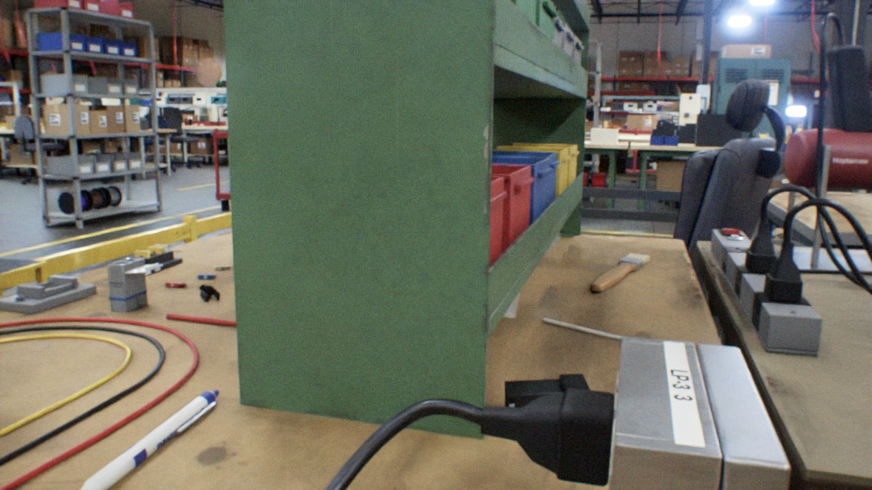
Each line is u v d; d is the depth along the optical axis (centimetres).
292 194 42.2
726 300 73.8
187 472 37.2
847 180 87.2
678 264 91.7
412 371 42.0
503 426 27.3
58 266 314.7
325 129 40.9
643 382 23.4
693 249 163.7
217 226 438.2
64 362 53.1
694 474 18.5
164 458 38.6
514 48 43.6
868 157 85.5
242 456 39.1
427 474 37.5
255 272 43.9
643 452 18.8
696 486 18.6
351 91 40.0
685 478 18.6
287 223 42.7
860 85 86.2
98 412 44.3
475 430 41.5
